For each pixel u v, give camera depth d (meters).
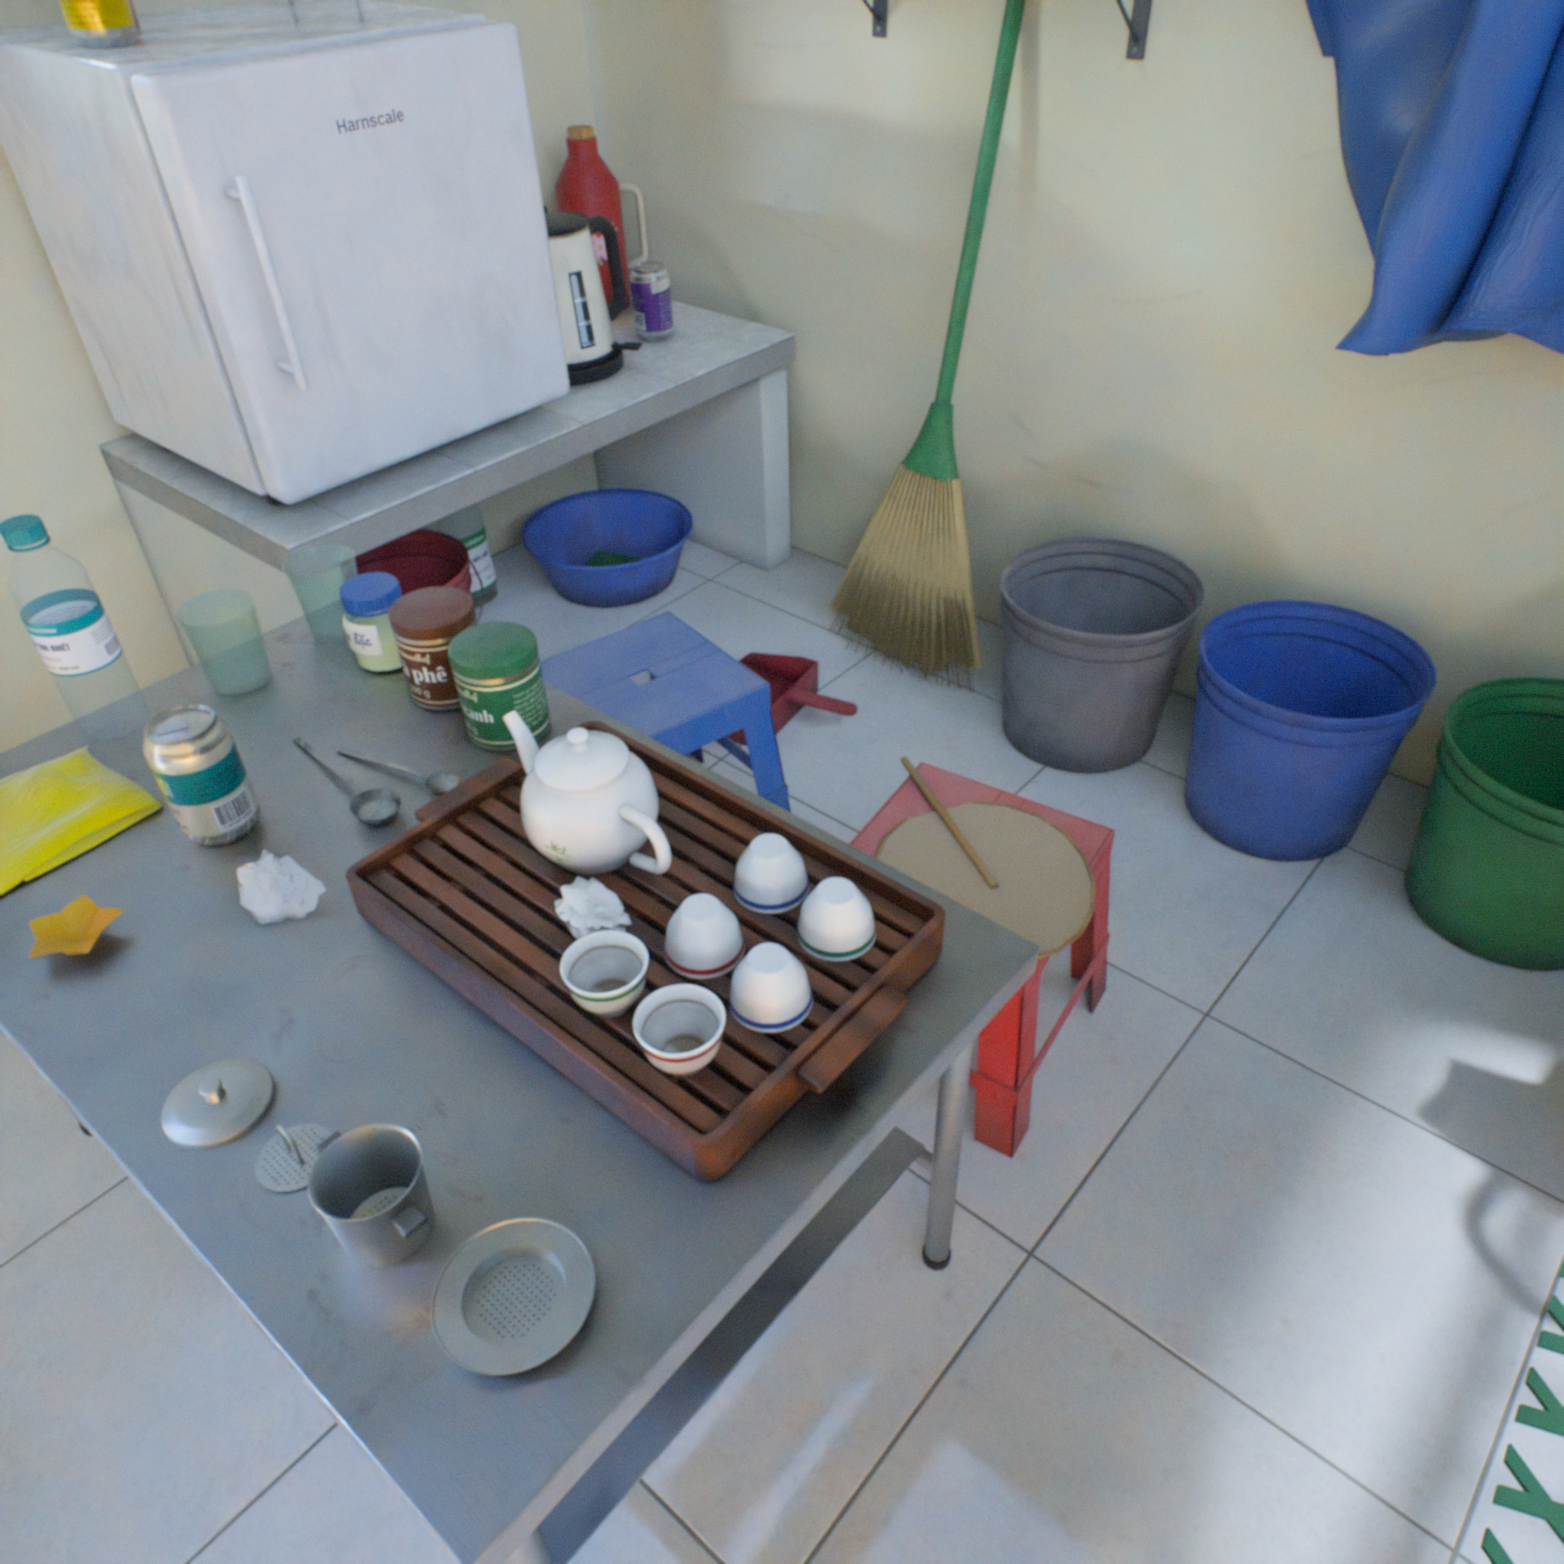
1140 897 1.594
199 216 1.278
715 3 1.887
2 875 1.009
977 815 1.313
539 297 1.641
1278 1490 1.037
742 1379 1.119
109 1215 1.271
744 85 1.926
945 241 1.827
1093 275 1.700
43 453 1.701
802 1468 1.059
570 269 1.805
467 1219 0.756
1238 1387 1.103
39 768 1.099
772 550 2.287
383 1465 0.646
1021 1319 1.156
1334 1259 1.196
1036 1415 1.088
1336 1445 1.064
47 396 1.677
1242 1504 1.029
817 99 1.852
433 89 1.415
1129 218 1.629
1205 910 1.572
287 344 1.359
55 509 1.742
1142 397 1.743
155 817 1.072
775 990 0.807
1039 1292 1.176
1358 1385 1.103
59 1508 1.055
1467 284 1.189
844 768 1.825
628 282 2.164
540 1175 0.779
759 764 1.587
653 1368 0.683
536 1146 0.796
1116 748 1.764
